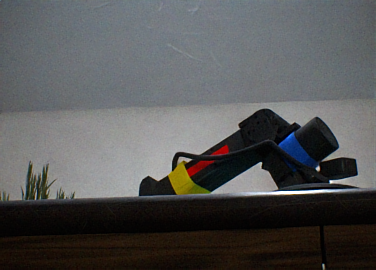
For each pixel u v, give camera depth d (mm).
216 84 3631
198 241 882
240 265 869
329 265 865
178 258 874
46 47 3414
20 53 3440
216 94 3687
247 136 1689
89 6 3228
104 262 875
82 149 3672
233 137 1713
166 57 3480
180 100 3717
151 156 3647
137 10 3252
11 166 3649
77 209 886
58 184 3605
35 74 3552
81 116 3742
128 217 883
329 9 3265
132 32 3353
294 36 3389
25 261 878
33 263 877
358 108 3712
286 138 1638
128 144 3675
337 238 878
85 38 3376
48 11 3245
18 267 876
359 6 3253
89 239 887
